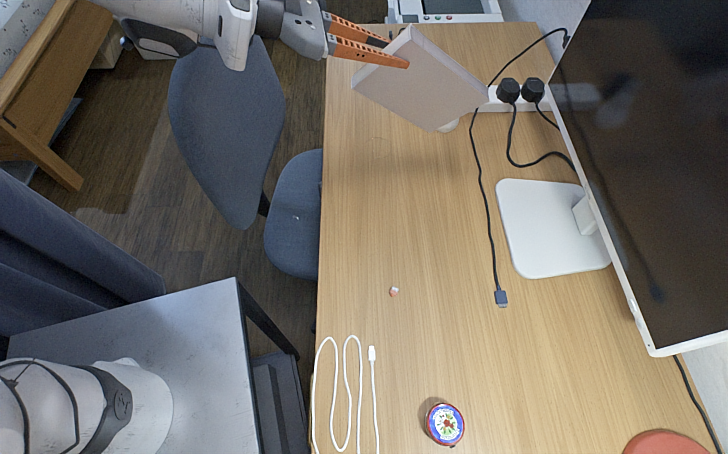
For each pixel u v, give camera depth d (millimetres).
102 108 1909
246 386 561
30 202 850
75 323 609
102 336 599
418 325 608
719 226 381
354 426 535
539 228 683
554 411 544
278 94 947
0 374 297
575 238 672
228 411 544
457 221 707
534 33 1004
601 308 621
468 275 651
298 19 431
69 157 1745
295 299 1396
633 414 542
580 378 567
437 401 551
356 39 503
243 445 522
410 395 555
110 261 1094
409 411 544
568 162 775
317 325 608
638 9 483
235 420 538
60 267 1035
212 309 621
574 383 563
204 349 588
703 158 397
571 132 641
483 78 912
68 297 932
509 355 584
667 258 446
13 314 812
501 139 812
